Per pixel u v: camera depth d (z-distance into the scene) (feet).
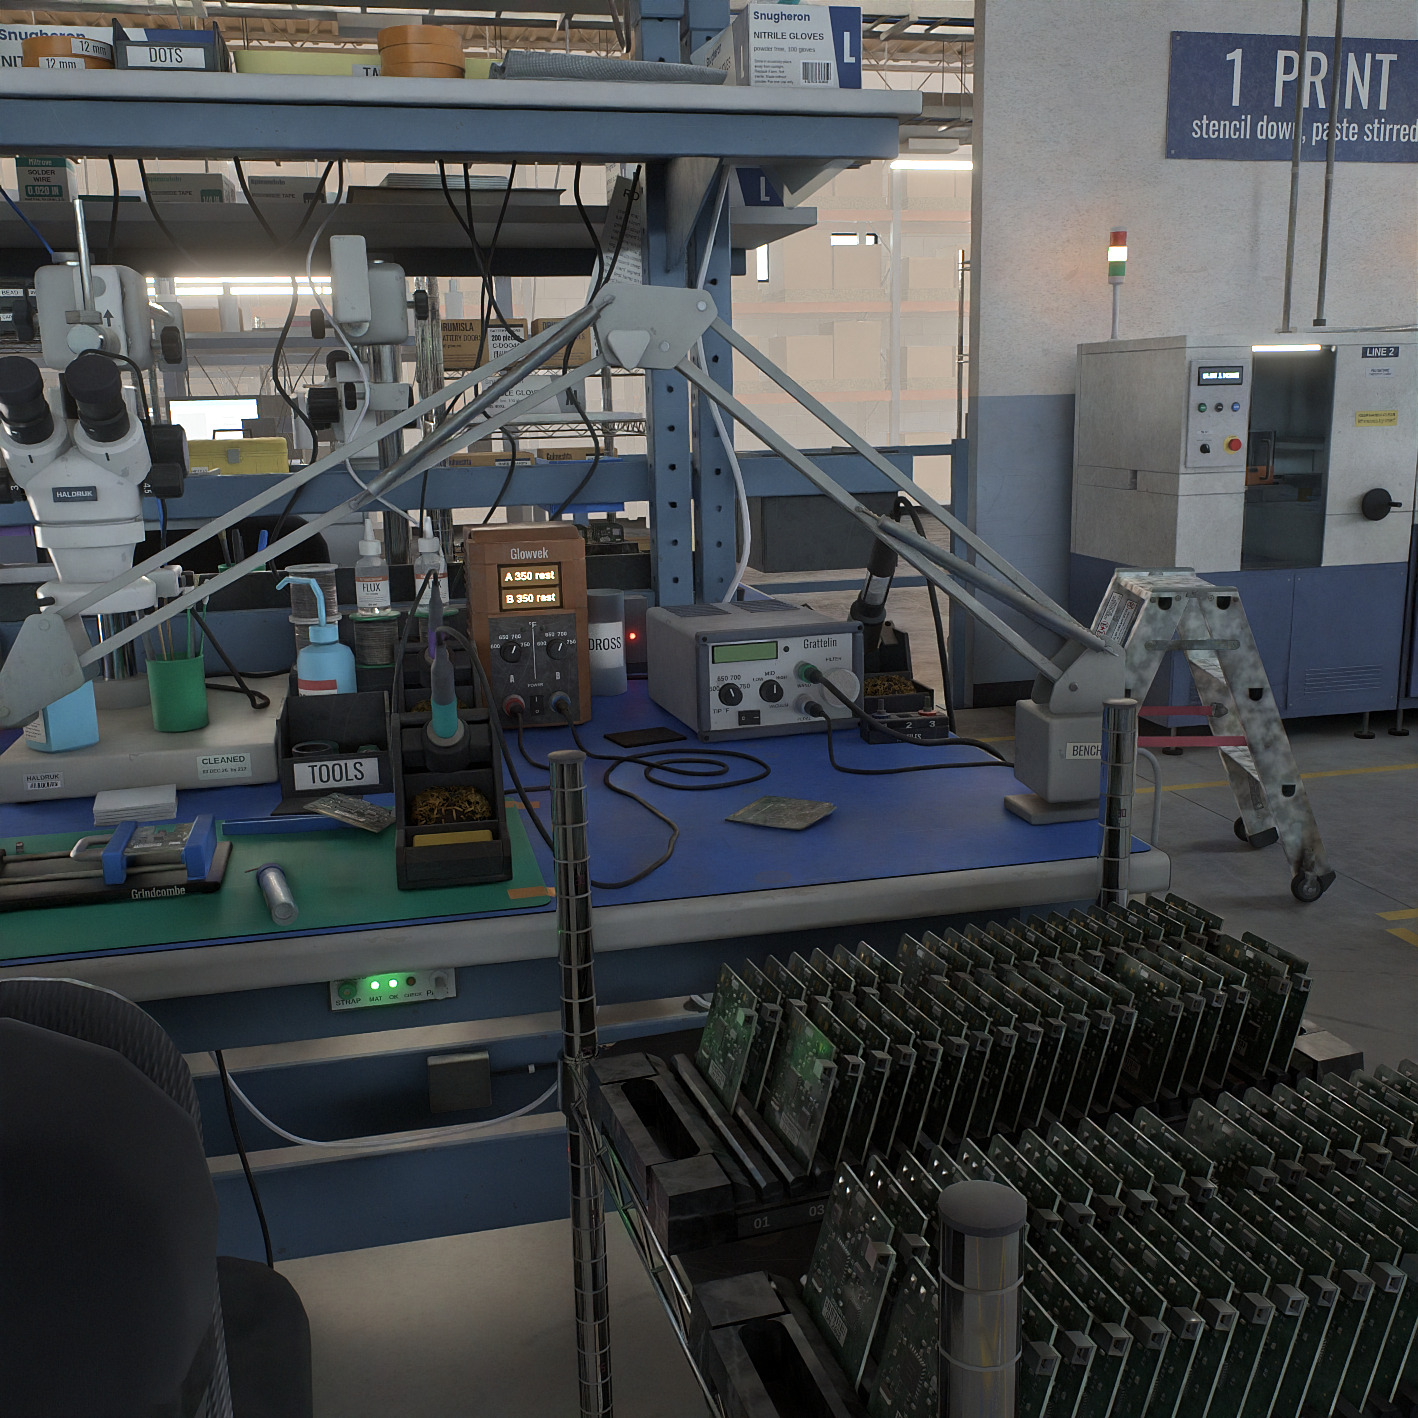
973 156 17.508
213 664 6.064
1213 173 17.961
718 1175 2.574
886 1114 2.716
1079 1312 1.877
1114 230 16.698
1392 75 18.196
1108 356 16.566
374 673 5.313
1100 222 17.755
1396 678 16.422
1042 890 3.726
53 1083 1.817
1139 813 13.966
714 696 5.050
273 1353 3.237
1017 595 3.906
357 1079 6.951
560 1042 7.153
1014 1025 2.821
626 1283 6.744
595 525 10.563
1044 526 18.419
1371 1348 1.997
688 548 6.393
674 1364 6.173
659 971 3.661
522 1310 6.562
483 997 3.567
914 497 3.903
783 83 4.986
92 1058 1.886
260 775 4.631
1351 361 15.472
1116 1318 1.885
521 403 3.663
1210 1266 1.958
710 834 4.046
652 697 5.713
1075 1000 2.832
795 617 5.357
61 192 6.133
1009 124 17.243
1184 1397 1.957
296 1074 6.875
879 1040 2.689
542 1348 6.296
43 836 4.147
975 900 3.687
